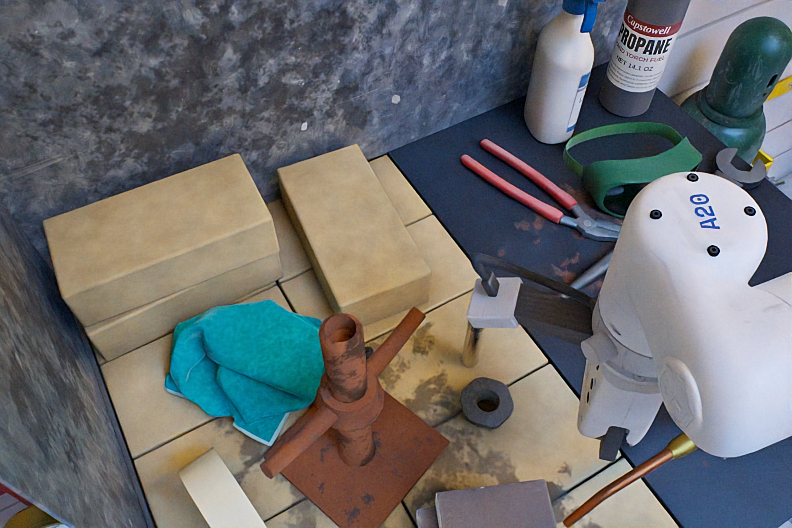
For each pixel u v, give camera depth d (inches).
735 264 13.61
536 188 36.47
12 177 27.14
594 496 23.74
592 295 32.49
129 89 26.95
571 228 34.87
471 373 30.15
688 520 26.40
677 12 33.81
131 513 24.90
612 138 38.66
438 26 33.04
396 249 31.01
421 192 36.35
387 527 26.34
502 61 37.41
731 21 49.24
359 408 22.40
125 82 26.66
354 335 19.63
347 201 32.70
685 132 38.92
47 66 24.58
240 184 30.00
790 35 43.59
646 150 38.09
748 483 27.22
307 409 29.23
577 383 29.83
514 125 39.31
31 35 23.48
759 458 27.81
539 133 37.97
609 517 26.51
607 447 20.76
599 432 20.36
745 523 26.31
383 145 37.47
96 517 20.18
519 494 23.78
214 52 27.71
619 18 39.96
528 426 28.71
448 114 38.38
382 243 31.21
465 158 37.08
